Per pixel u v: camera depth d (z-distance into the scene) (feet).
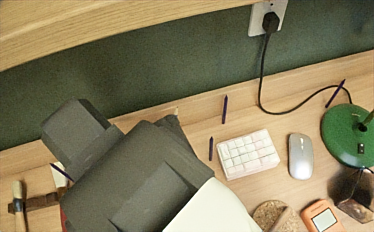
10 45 0.410
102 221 0.371
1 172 1.812
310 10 1.500
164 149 0.428
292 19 1.530
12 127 1.586
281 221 1.488
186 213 0.371
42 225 1.683
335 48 1.932
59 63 1.297
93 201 0.389
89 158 0.585
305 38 1.725
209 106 1.914
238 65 1.778
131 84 1.621
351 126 1.849
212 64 1.690
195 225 0.360
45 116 1.610
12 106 1.430
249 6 1.358
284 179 1.789
